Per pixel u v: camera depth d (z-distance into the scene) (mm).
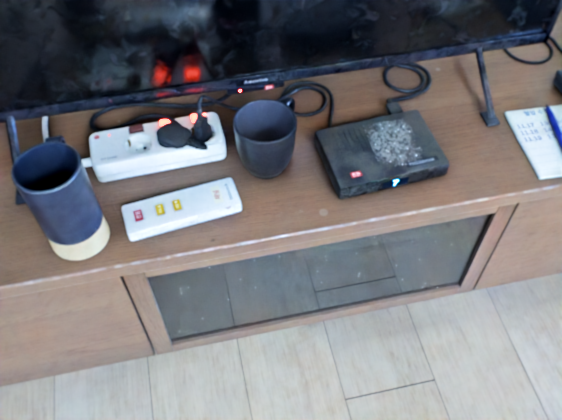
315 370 1193
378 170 868
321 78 1030
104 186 890
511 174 907
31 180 754
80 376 1184
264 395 1164
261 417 1139
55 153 750
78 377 1183
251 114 877
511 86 1021
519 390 1172
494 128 963
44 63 818
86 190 742
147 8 786
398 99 988
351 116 977
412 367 1198
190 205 844
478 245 1025
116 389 1169
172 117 974
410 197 881
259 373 1189
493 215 951
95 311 914
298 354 1213
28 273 803
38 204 711
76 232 767
